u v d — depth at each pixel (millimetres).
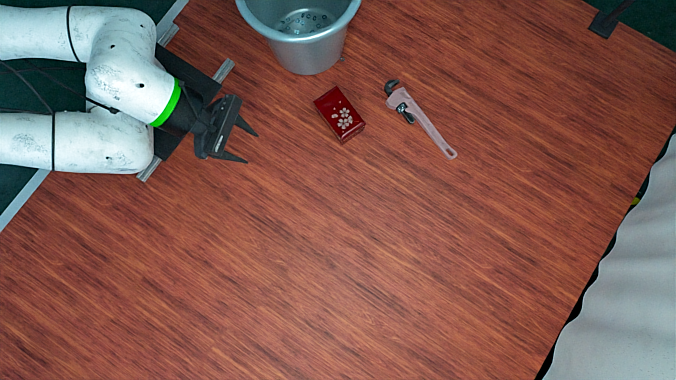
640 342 826
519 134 1180
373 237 1129
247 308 1097
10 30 792
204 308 1097
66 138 853
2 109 813
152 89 789
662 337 795
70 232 1133
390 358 1075
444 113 1191
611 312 976
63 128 854
